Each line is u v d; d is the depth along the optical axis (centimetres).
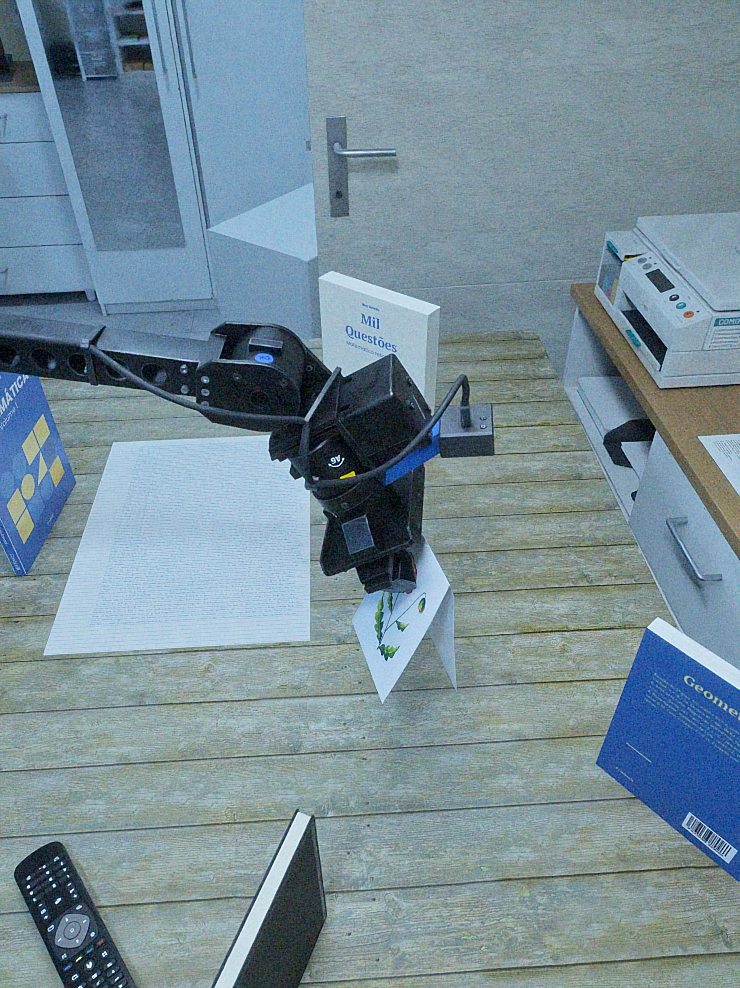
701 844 74.6
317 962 68.1
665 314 131.3
